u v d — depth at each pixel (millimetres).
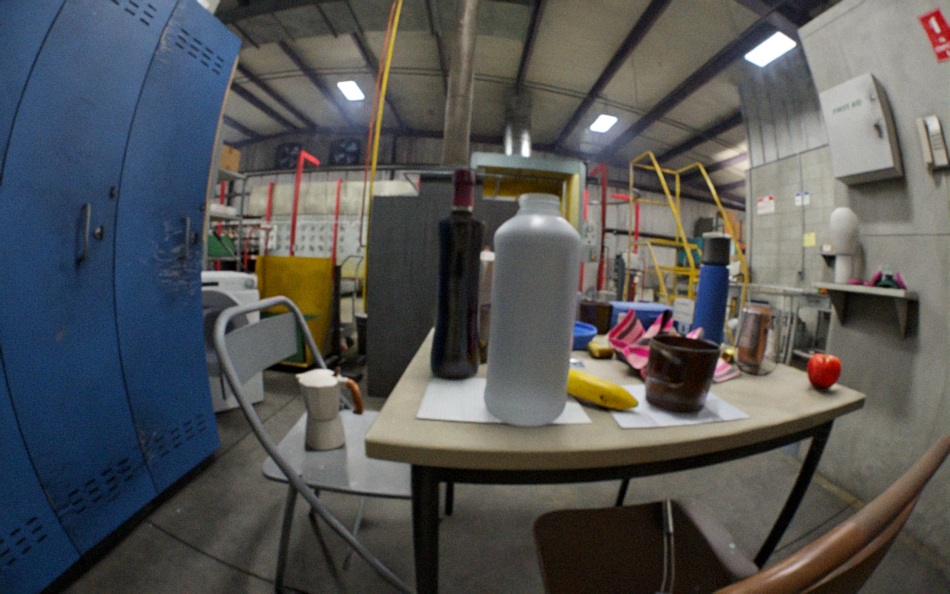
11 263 213
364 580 665
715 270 611
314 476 548
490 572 746
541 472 306
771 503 829
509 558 805
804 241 2938
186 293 897
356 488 537
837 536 58
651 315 780
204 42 698
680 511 463
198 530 640
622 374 467
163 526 579
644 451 260
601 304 758
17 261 232
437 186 1925
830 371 304
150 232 703
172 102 666
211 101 850
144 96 542
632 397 326
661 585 303
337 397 675
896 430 504
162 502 676
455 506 1056
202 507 747
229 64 874
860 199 796
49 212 318
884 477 486
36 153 233
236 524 737
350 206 6744
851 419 785
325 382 647
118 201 554
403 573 716
